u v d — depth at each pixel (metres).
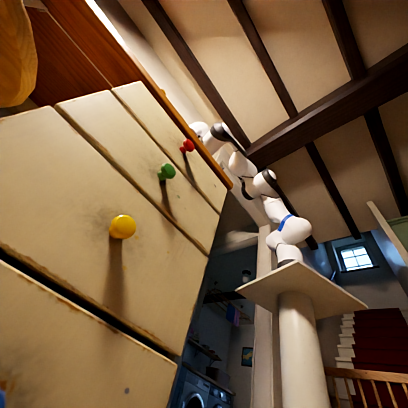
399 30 1.245
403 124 1.536
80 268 0.258
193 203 0.505
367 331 2.581
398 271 2.296
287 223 0.972
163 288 0.342
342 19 1.218
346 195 2.020
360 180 1.889
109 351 0.247
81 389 0.215
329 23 1.304
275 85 1.526
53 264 0.238
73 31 0.521
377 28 1.263
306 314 0.661
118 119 0.416
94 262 0.274
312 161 1.894
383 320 2.709
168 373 0.292
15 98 0.352
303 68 1.482
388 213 2.023
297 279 0.680
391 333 2.266
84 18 0.496
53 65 0.592
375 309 2.991
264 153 1.755
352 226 2.136
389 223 1.782
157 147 0.481
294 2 1.286
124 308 0.281
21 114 0.276
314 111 1.469
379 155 1.681
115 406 0.231
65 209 0.272
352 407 1.124
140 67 0.544
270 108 1.705
